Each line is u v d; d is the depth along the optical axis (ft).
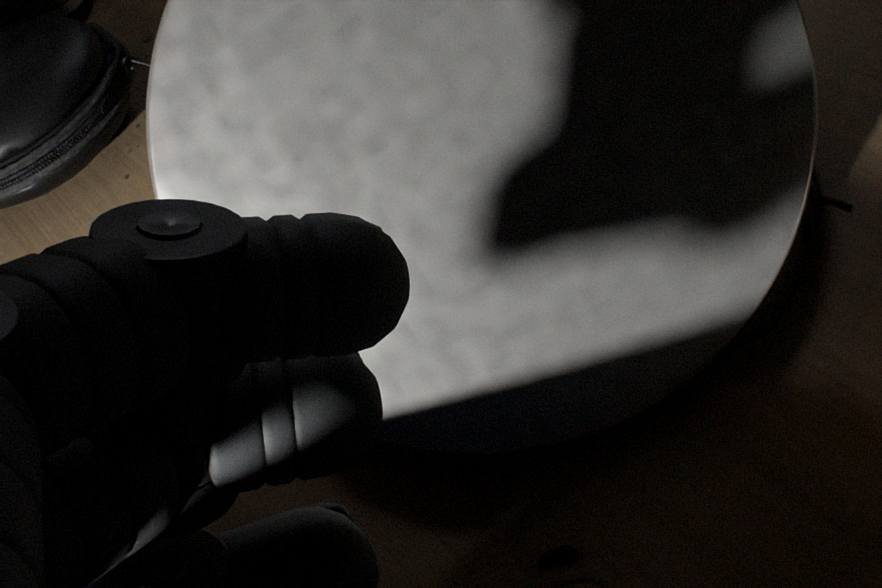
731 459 0.866
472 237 0.864
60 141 1.384
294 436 0.559
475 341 0.879
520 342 0.880
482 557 0.894
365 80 0.845
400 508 0.952
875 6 1.104
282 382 0.562
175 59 0.847
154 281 0.476
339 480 0.994
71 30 1.455
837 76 1.067
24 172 1.380
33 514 0.369
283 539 0.583
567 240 0.866
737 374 0.909
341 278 0.508
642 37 0.844
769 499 0.835
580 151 0.855
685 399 0.913
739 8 0.845
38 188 1.408
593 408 0.892
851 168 0.994
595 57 0.845
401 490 0.963
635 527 0.861
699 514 0.848
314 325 0.509
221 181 0.860
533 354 0.882
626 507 0.874
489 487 0.932
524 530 0.895
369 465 0.992
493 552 0.893
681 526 0.847
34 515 0.370
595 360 0.884
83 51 1.424
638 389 0.891
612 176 0.859
